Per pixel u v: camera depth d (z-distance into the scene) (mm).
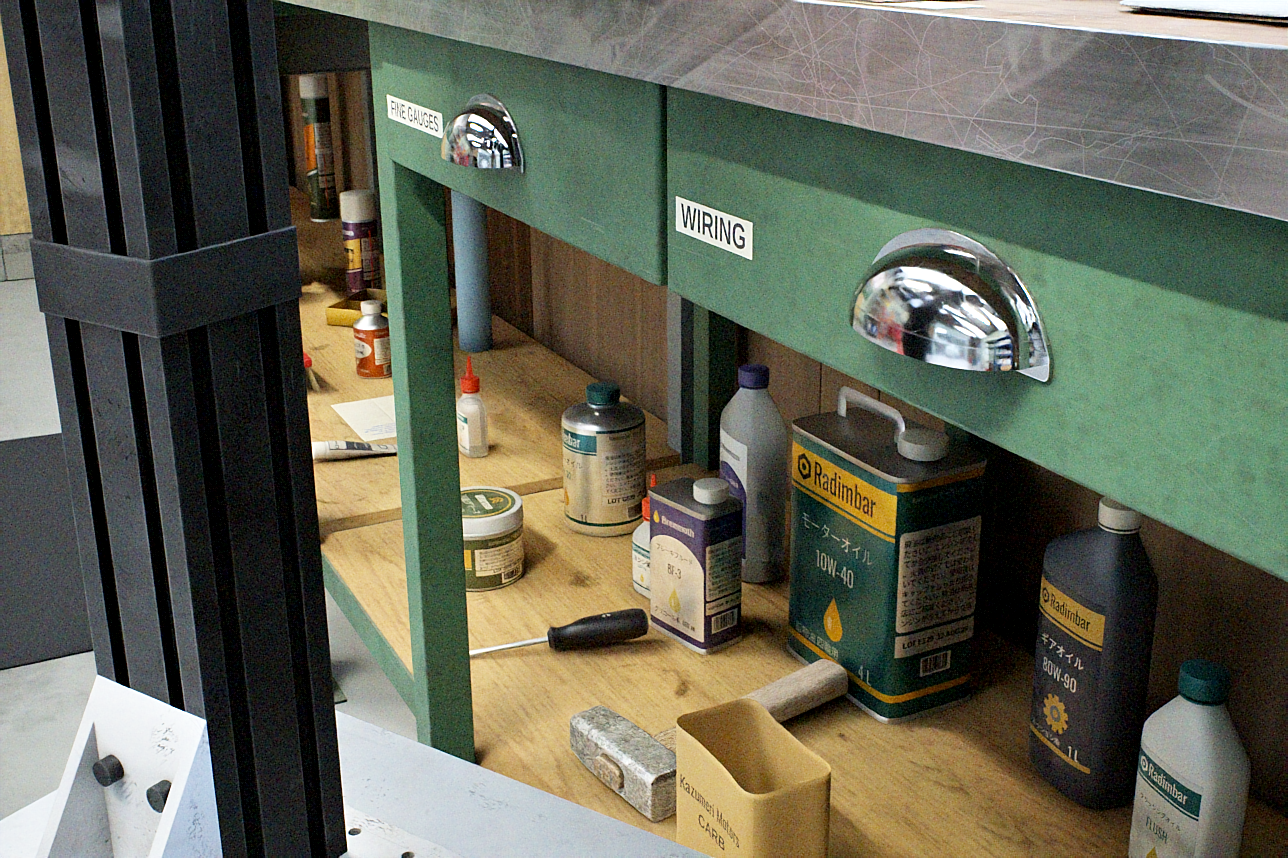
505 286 2695
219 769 526
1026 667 1444
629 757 1220
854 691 1379
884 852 1166
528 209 850
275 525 529
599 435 1706
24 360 3140
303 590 546
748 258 633
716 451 1945
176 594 506
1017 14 455
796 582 1443
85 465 515
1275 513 401
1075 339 461
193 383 499
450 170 961
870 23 489
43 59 466
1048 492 1441
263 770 545
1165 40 378
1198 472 424
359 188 3456
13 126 3707
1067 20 431
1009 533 1504
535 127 822
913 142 519
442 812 755
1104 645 1166
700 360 1918
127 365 487
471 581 1609
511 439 2070
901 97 480
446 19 851
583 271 2367
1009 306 477
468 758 1281
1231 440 411
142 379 494
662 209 705
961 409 518
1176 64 376
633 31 643
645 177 710
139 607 521
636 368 2245
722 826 1065
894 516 1282
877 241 547
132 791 542
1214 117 368
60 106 468
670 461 2010
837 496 1351
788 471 1884
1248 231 395
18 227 3779
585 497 1736
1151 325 431
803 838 1045
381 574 1658
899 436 1309
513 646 1473
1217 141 368
